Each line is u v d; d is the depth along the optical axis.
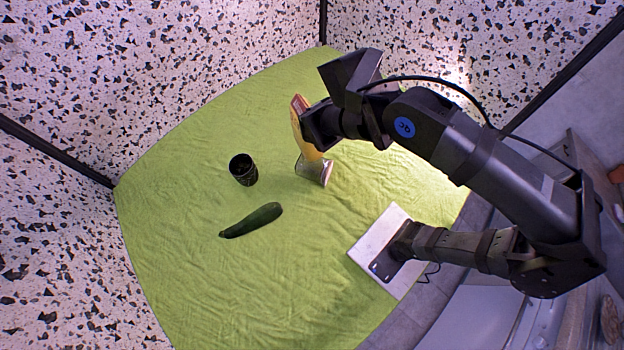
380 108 0.205
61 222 0.248
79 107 0.315
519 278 0.128
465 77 0.530
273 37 0.733
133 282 0.389
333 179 0.584
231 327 0.388
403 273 0.446
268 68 0.843
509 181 0.115
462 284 0.954
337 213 0.538
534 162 0.950
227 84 0.756
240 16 0.550
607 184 0.435
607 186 0.429
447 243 0.265
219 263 0.467
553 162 0.730
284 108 0.712
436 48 0.543
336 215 0.536
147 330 0.308
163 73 0.497
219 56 0.625
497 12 0.297
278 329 0.395
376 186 0.574
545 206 0.093
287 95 0.746
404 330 0.947
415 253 0.339
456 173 0.157
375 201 0.554
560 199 0.088
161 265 0.447
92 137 0.399
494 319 0.521
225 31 0.559
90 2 0.187
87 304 0.206
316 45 0.935
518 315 0.397
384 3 0.549
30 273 0.125
